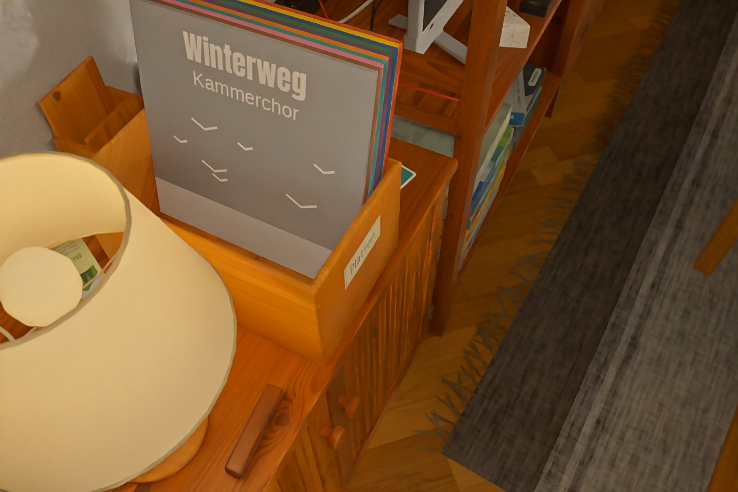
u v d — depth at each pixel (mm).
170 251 504
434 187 952
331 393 850
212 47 693
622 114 1946
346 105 655
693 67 2072
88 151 854
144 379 468
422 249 1061
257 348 795
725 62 2087
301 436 793
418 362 1457
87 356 426
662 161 1818
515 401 1391
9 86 882
